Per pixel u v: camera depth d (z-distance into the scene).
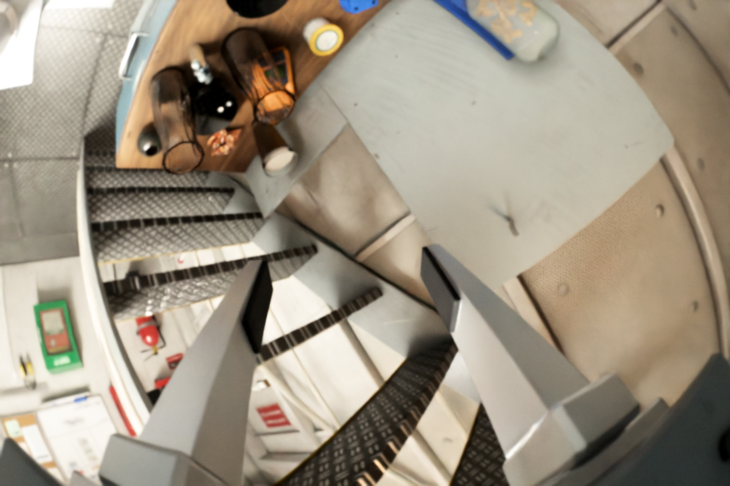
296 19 0.440
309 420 1.103
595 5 0.447
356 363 0.863
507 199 0.434
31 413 0.443
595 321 0.531
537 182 0.405
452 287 0.079
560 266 0.583
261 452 1.553
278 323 1.037
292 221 0.953
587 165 0.357
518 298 0.606
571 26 0.329
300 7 0.418
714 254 0.298
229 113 0.503
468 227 0.472
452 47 0.453
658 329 0.423
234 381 0.055
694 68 0.282
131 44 0.342
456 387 0.682
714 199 0.311
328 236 0.969
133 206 0.761
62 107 0.648
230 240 0.958
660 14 0.303
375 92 0.543
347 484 0.255
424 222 0.512
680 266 0.391
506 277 0.442
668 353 0.393
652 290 0.442
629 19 0.394
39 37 0.308
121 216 0.749
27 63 0.134
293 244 0.945
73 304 1.186
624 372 0.471
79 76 0.626
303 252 0.835
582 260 0.552
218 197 1.060
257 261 0.095
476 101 0.444
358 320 0.831
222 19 0.352
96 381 1.058
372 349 0.875
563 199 0.384
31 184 0.709
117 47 0.685
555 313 0.590
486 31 0.405
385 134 0.539
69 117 0.718
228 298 0.073
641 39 0.375
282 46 0.479
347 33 0.537
